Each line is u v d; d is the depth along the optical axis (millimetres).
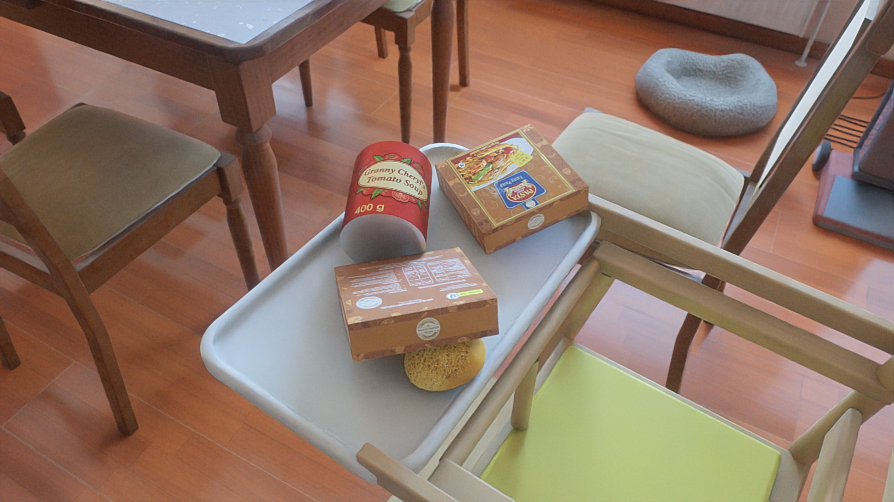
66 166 1190
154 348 1502
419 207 671
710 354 1541
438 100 1871
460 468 559
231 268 1685
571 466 721
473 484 549
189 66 1139
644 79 2235
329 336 641
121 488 1266
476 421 596
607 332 1578
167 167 1229
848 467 616
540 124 2186
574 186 722
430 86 2330
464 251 730
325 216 1834
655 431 754
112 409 1301
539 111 2240
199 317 1569
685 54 2364
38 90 2241
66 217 1114
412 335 564
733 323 688
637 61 2507
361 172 692
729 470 722
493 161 767
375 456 527
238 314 645
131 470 1293
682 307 715
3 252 1112
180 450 1327
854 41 845
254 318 654
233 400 1413
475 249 732
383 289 603
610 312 1622
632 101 2306
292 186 1921
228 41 977
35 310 1567
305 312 661
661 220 1152
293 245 1750
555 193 720
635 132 1328
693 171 1243
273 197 1271
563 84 2370
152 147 1246
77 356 1478
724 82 2351
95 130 1272
